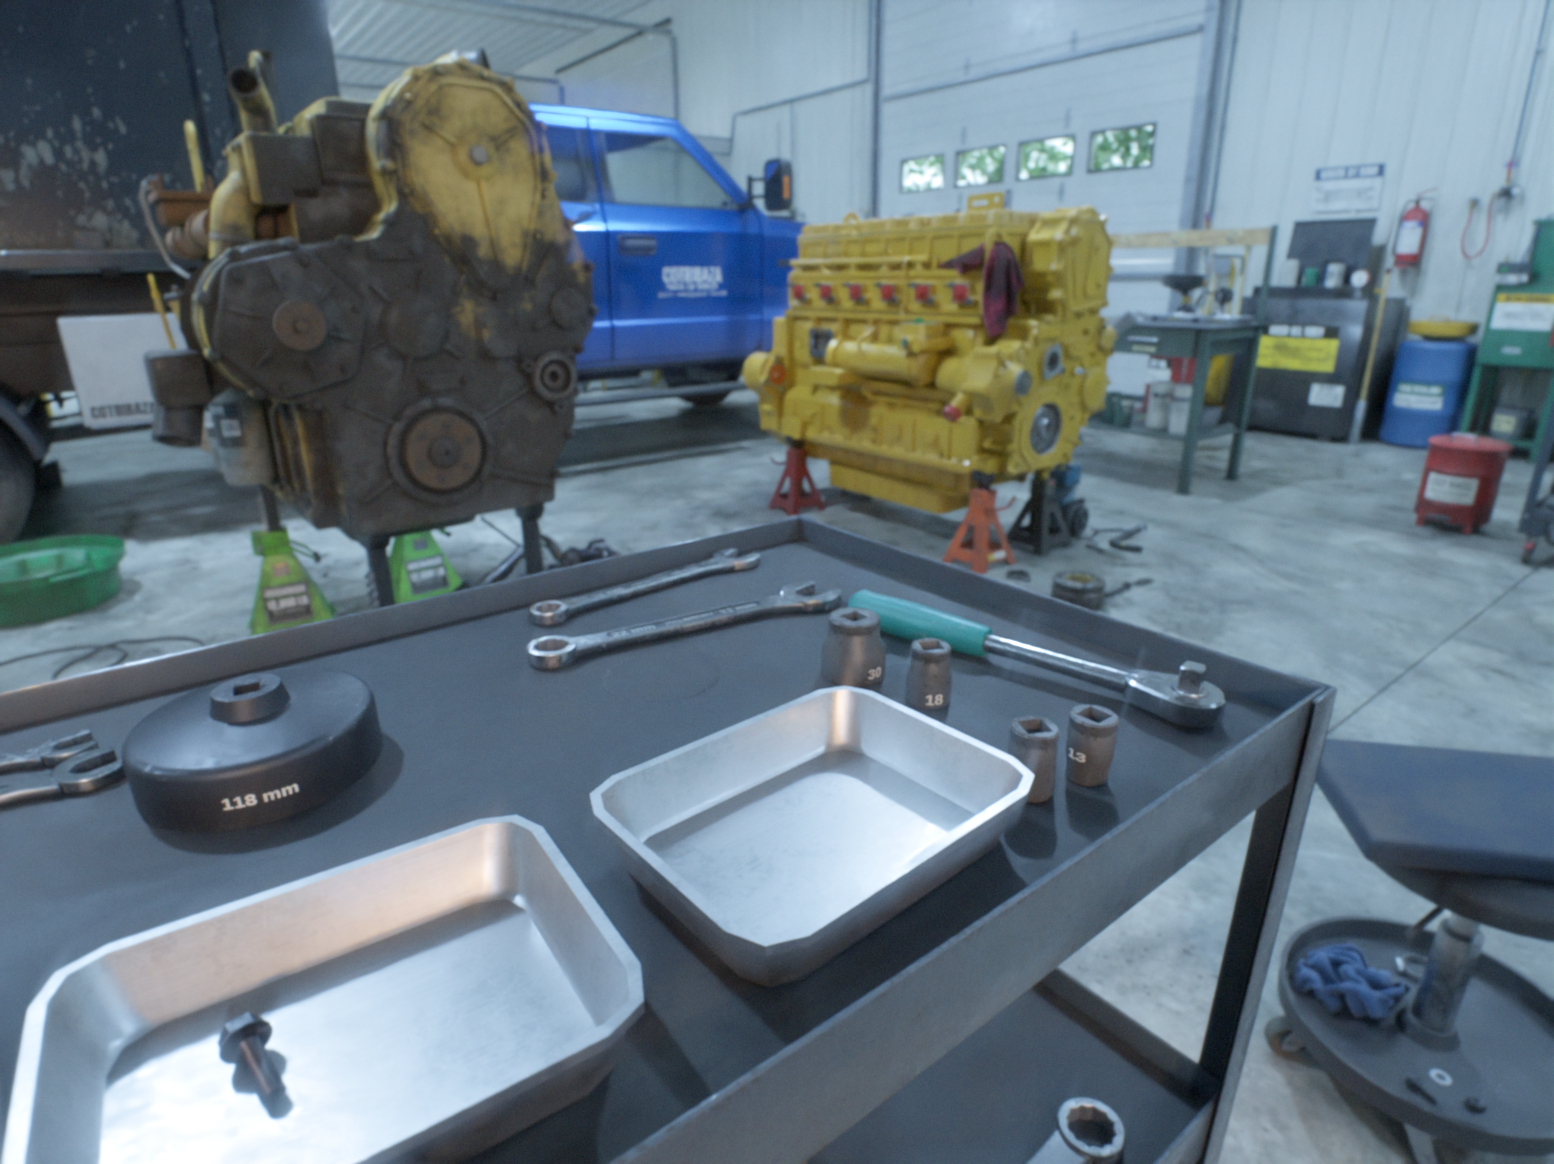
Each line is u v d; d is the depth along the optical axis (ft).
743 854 1.298
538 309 6.648
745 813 1.398
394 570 10.063
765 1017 1.025
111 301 13.239
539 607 2.252
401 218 5.862
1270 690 1.750
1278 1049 4.146
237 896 1.233
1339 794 3.571
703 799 1.416
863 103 30.446
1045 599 2.159
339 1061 0.953
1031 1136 1.996
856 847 1.311
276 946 1.071
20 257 10.594
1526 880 3.186
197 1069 0.941
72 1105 0.853
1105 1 23.204
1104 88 23.780
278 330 5.337
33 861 1.308
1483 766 3.722
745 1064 0.962
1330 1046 3.732
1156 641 1.935
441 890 1.180
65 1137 0.813
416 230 5.943
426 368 6.227
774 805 1.419
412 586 9.978
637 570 2.565
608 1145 0.871
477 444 6.529
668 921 1.182
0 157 10.415
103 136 10.967
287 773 1.402
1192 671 1.651
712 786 1.426
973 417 11.014
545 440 6.966
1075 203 25.253
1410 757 3.806
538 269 6.554
